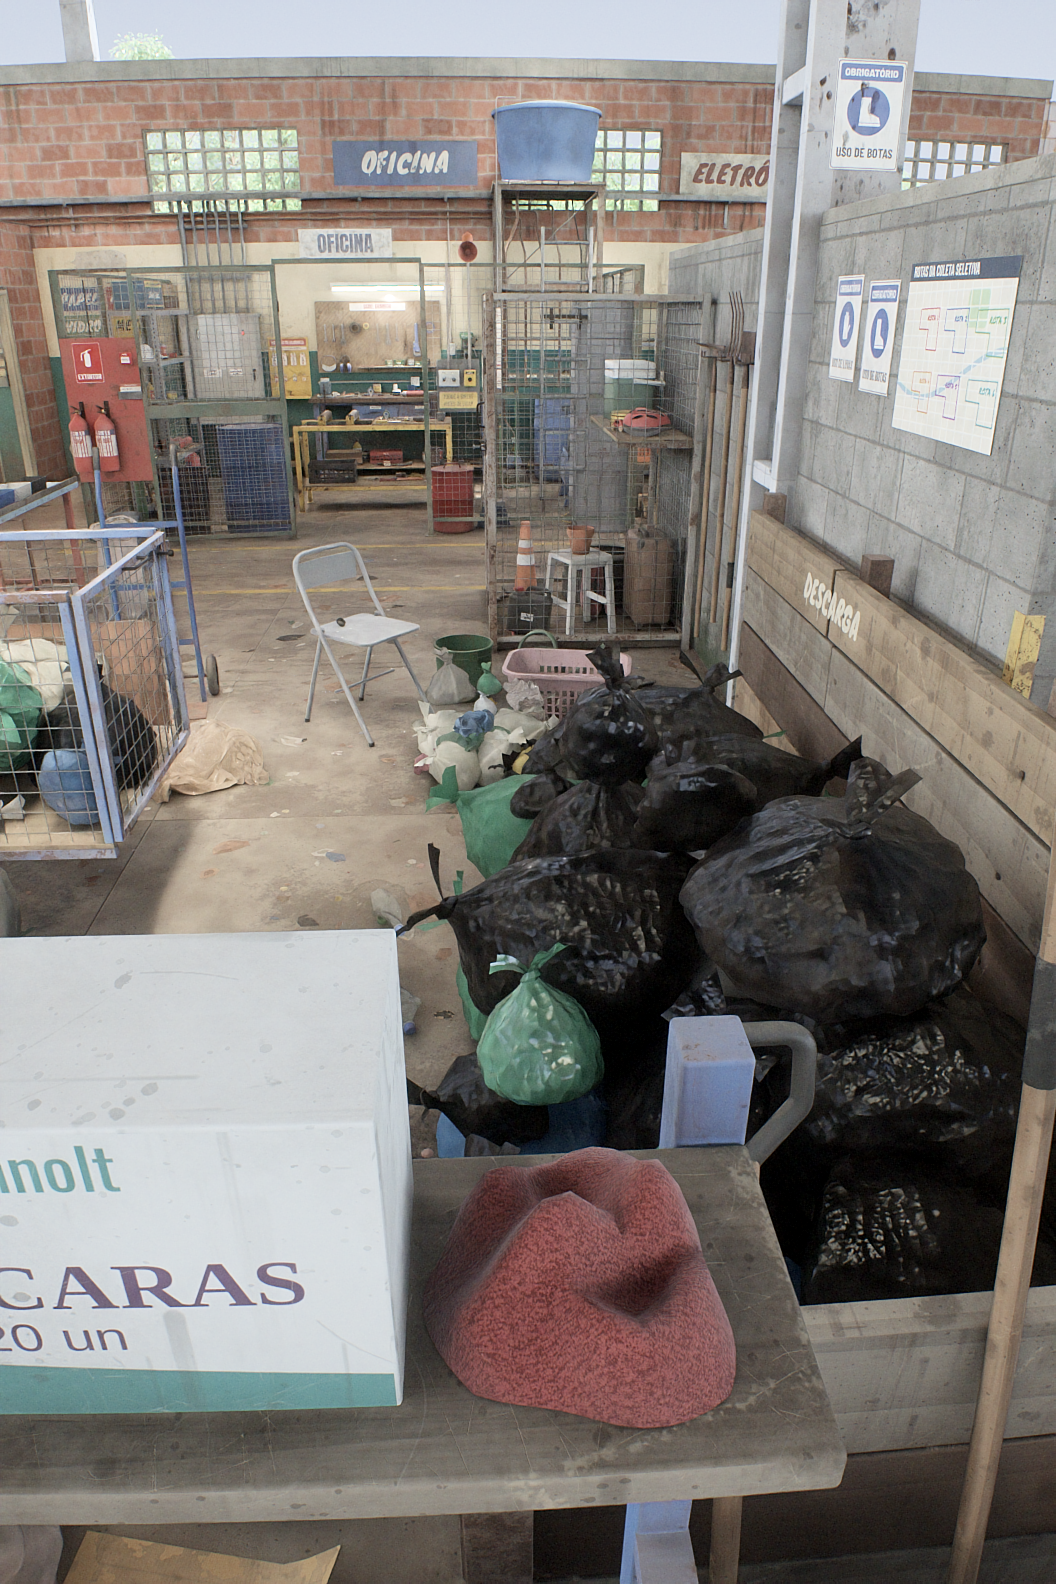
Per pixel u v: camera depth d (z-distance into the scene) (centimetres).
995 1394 96.4
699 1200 38.2
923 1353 98.7
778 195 372.9
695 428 520.5
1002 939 202.4
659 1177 34.2
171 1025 29.0
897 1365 99.3
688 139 1032.3
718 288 490.6
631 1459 29.3
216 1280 27.8
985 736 208.0
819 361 352.4
